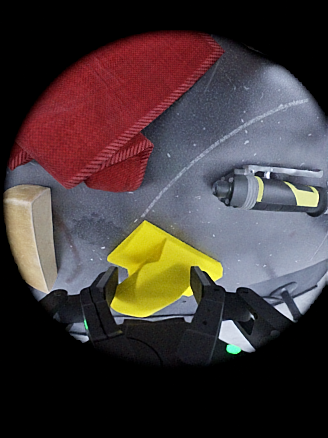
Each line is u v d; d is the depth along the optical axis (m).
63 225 0.137
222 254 0.196
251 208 0.125
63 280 0.185
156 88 0.088
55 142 0.060
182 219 0.153
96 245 0.157
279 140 0.121
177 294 0.125
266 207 0.125
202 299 0.078
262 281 0.274
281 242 0.205
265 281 0.277
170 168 0.122
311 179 0.150
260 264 0.229
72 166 0.069
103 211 0.135
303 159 0.135
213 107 0.102
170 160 0.119
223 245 0.186
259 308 0.074
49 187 0.115
